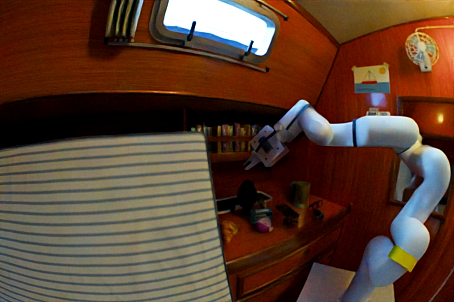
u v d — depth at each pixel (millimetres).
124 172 277
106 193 252
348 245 763
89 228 221
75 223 209
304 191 849
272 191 1146
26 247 130
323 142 427
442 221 277
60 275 158
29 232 146
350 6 386
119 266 227
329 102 872
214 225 334
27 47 136
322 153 962
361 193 719
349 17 459
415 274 329
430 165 199
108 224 241
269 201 976
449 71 194
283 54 618
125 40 328
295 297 716
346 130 427
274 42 539
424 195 219
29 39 127
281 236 616
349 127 417
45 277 134
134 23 270
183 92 541
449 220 241
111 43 310
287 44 590
